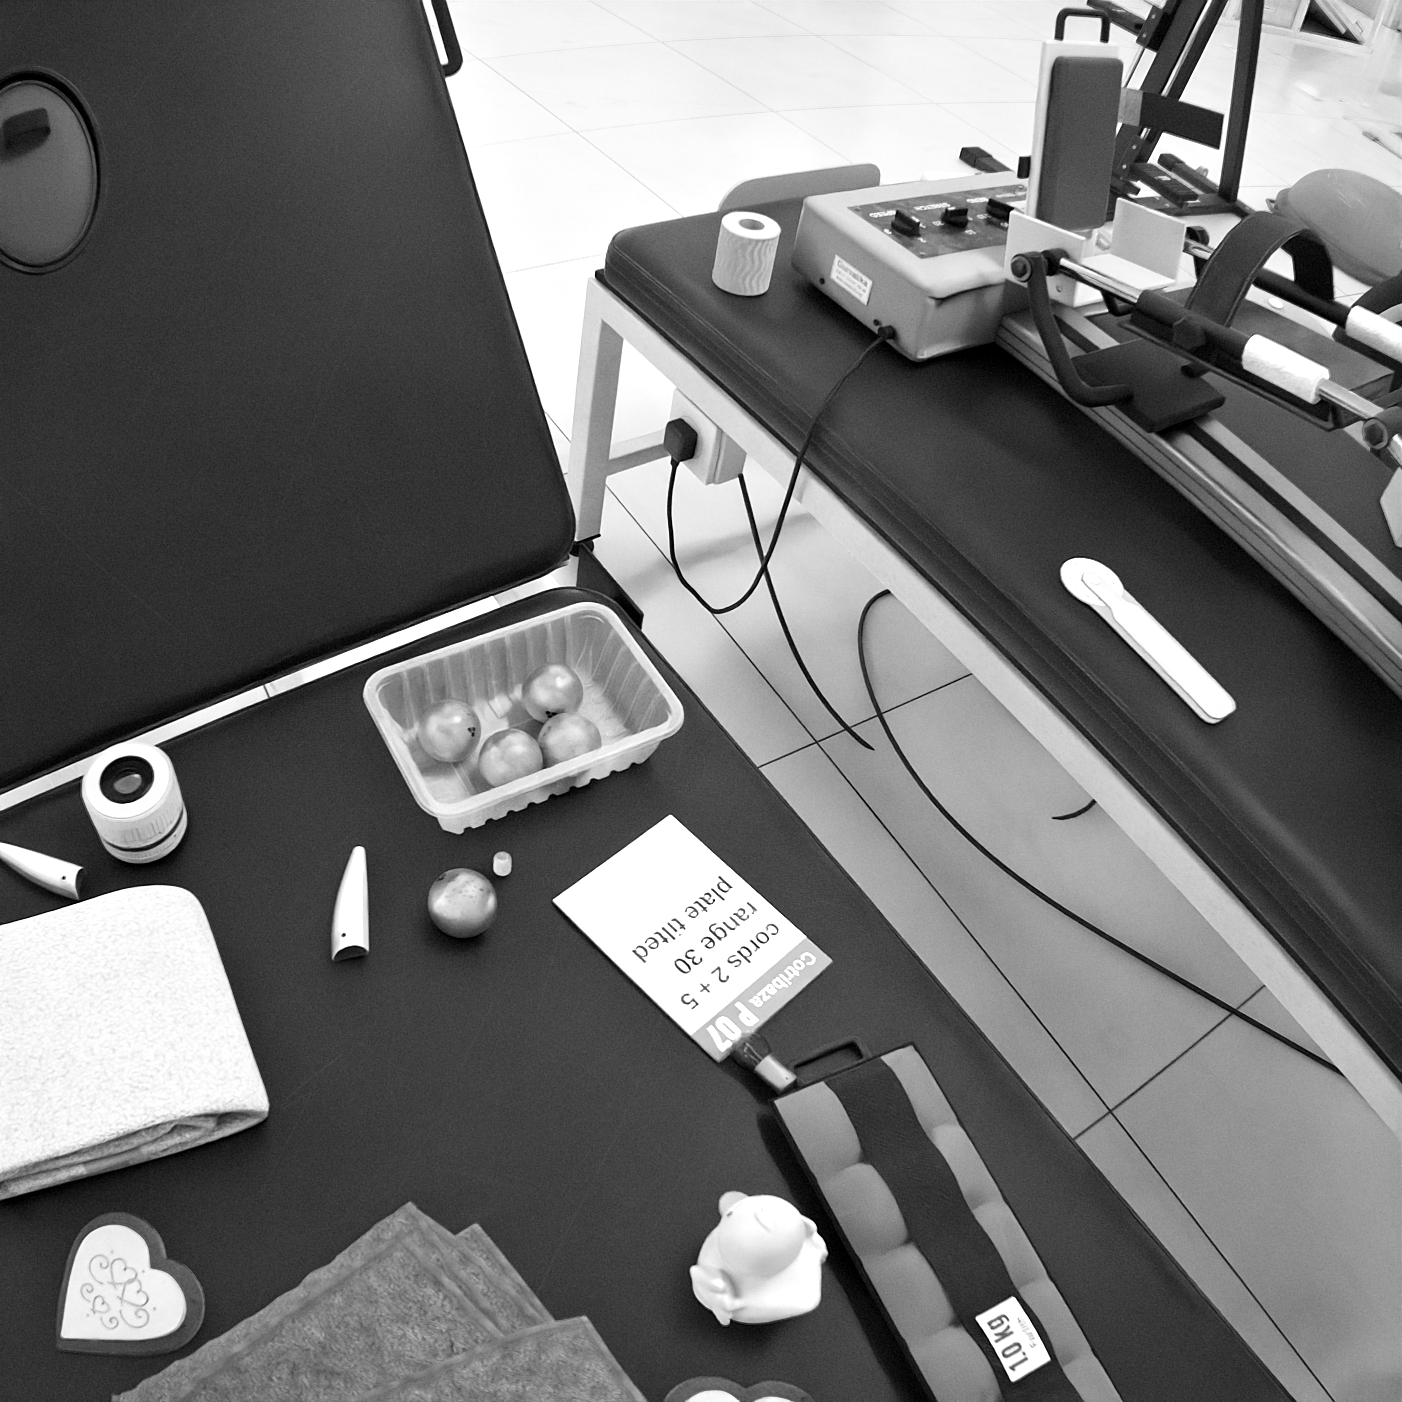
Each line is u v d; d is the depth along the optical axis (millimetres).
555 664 835
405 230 869
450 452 902
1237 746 940
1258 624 1051
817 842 836
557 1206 631
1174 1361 598
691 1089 690
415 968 715
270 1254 582
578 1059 693
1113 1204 672
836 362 1215
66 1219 566
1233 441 1156
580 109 2828
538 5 3432
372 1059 671
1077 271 1057
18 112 695
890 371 1219
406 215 869
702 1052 707
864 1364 590
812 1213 648
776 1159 667
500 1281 586
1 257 709
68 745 767
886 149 2919
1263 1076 1310
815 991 744
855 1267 628
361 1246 585
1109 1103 1270
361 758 811
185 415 796
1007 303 1231
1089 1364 568
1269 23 5468
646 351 1359
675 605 1688
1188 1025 1349
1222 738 943
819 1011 735
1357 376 970
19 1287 531
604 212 2441
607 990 726
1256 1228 1174
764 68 3231
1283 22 5505
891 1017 739
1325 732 968
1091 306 1342
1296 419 1324
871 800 1513
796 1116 658
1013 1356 560
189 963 648
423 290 881
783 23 3596
